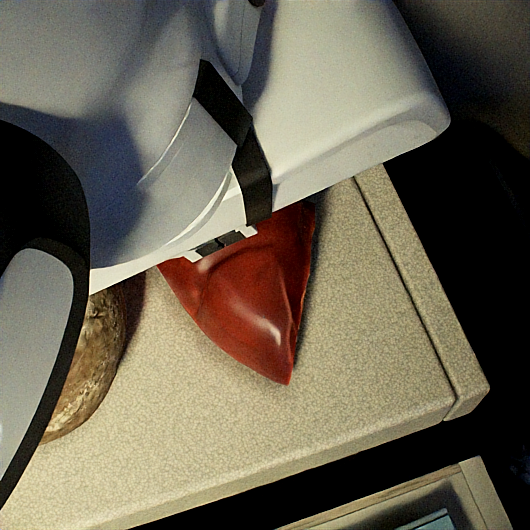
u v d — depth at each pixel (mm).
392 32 330
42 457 523
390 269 597
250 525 850
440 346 578
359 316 581
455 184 1385
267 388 555
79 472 521
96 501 516
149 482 524
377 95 319
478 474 651
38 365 204
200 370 555
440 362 576
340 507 631
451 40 1218
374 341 575
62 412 481
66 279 204
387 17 332
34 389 207
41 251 190
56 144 207
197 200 284
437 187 1398
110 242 272
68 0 182
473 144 1318
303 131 321
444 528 604
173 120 245
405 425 565
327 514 628
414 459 1516
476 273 1404
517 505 1499
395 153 380
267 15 331
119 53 207
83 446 528
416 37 1186
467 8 1171
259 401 551
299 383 558
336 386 560
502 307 1360
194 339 563
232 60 275
